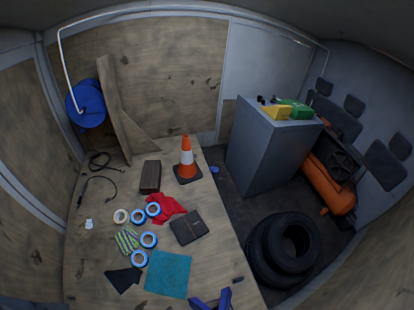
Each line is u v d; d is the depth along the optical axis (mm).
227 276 710
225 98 1557
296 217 935
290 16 851
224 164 1758
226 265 763
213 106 1567
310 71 1488
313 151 1361
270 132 885
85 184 1029
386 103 670
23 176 432
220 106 1612
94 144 1359
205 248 842
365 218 966
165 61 1066
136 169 1269
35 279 239
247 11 882
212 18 886
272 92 1664
